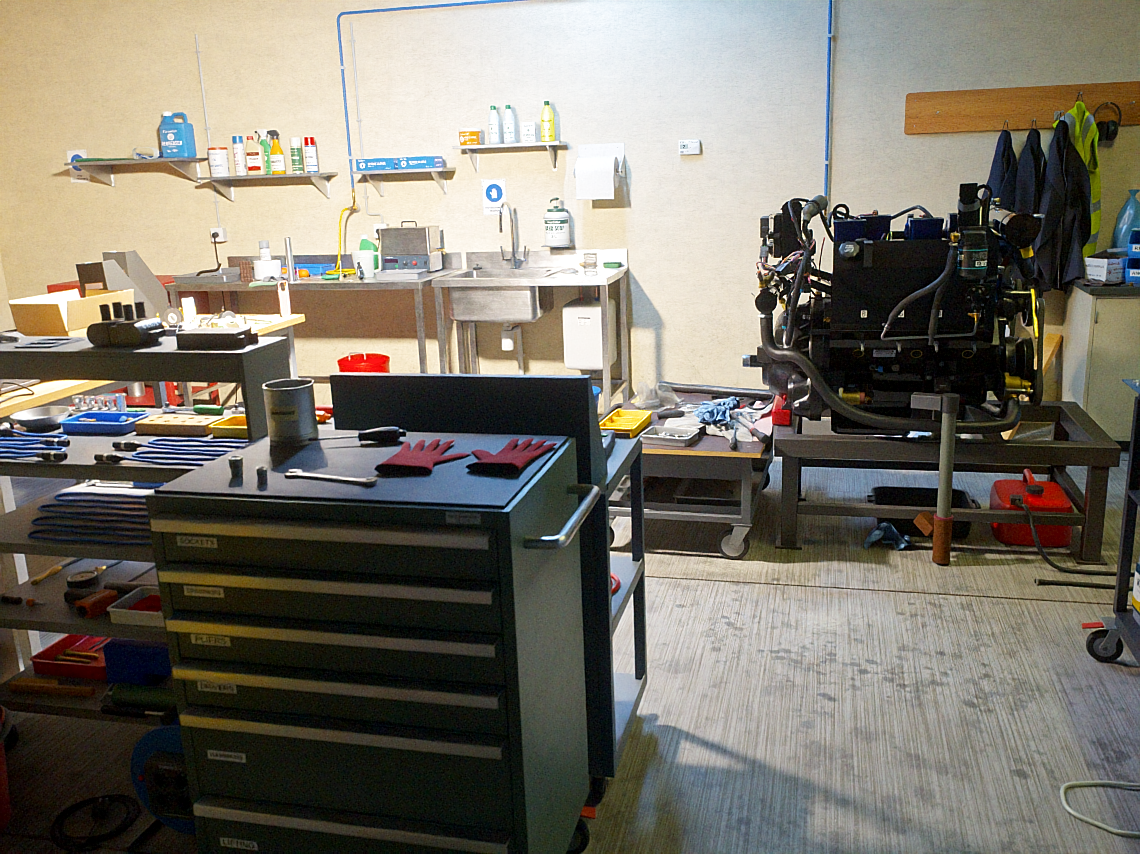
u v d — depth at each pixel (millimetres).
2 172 6869
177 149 6307
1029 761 2571
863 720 2785
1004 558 3844
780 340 4060
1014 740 2664
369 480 1818
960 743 2660
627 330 6092
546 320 6225
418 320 5695
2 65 6666
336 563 1763
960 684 2953
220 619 1834
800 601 3542
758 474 4343
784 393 4108
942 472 3714
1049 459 3695
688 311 6004
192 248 6674
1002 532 3978
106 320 2403
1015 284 4138
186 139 6300
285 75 6225
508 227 6134
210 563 1834
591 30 5733
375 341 6531
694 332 6027
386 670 1794
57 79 6597
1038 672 3003
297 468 1927
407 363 6517
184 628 1836
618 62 5742
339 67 6096
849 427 4061
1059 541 3913
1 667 2875
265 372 2356
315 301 6560
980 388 3894
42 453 2467
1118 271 5087
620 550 4071
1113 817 2345
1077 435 3953
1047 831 2306
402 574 1737
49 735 2870
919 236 3776
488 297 5712
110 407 2964
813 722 2785
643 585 2723
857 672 3044
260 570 1798
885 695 2909
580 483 2227
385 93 6105
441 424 2270
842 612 3445
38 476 2496
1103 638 3029
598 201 5966
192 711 1900
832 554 3947
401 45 6009
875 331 3732
